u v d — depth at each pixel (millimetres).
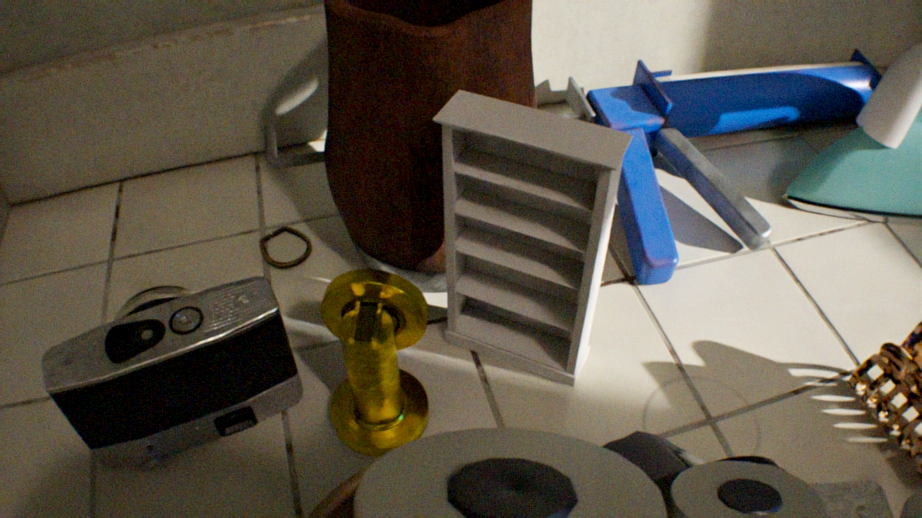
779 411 369
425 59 309
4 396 370
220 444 355
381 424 355
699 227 476
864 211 479
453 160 315
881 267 448
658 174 517
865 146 453
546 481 51
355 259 453
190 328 308
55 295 429
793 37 593
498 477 52
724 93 510
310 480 342
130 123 479
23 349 396
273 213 486
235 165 525
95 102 458
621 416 369
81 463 342
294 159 475
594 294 350
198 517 325
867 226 478
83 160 486
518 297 376
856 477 336
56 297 428
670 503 103
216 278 441
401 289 323
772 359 395
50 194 495
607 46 551
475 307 412
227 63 471
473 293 378
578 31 534
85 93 450
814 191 477
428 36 298
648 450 119
